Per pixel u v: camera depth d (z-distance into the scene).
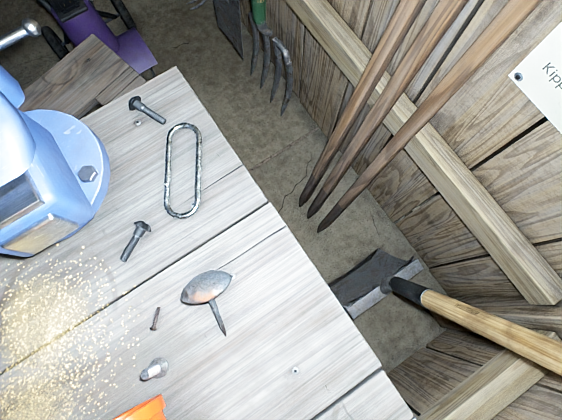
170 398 0.349
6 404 0.348
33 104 0.827
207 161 0.408
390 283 0.830
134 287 0.376
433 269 1.169
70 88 0.837
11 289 0.374
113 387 0.351
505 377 0.637
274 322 0.365
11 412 0.346
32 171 0.278
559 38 0.443
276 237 0.386
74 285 0.375
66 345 0.361
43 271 0.379
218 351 0.359
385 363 1.173
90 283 0.376
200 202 0.396
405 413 0.345
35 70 1.440
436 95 0.577
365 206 1.300
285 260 0.380
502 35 0.454
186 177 0.403
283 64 1.301
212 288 0.331
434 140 0.746
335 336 0.362
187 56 1.452
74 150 0.356
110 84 0.840
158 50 1.460
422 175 0.903
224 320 0.366
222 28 1.308
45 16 1.501
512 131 0.586
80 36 1.058
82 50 0.861
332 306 0.369
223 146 0.412
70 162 0.353
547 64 0.474
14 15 1.503
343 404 0.347
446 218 0.919
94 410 0.347
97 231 0.389
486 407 0.626
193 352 0.359
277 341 0.361
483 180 0.715
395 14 0.532
